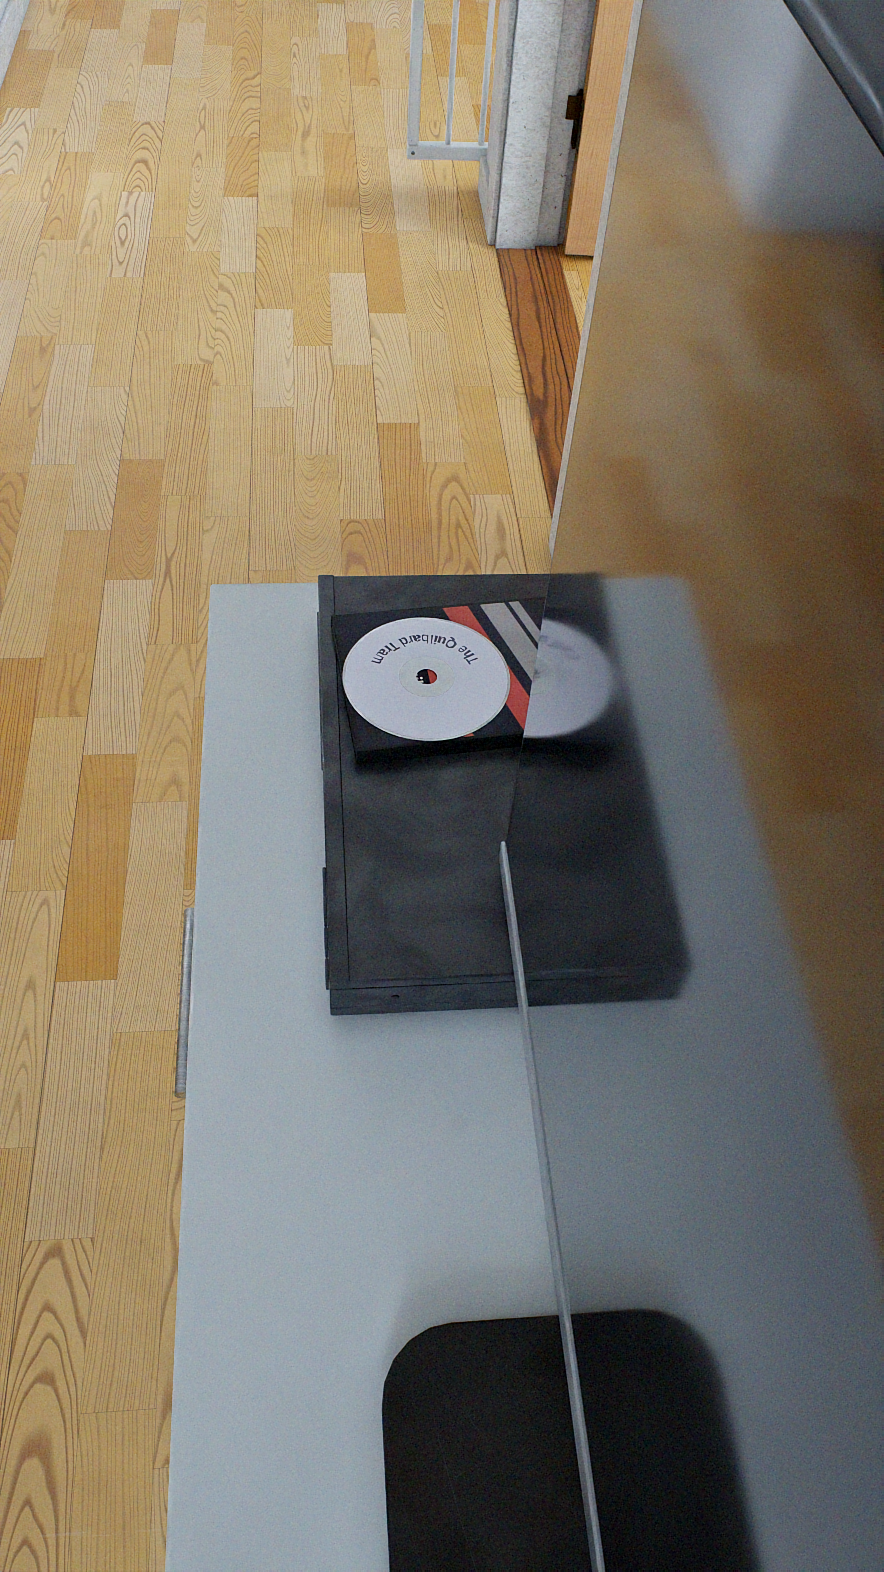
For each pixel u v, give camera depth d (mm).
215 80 2758
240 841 880
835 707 274
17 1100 1273
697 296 363
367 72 2828
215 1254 703
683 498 384
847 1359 277
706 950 374
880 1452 261
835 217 266
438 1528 614
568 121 2205
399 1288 698
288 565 1791
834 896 278
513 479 1942
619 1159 496
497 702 884
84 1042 1317
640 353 429
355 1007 784
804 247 283
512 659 913
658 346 406
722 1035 361
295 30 2951
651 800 432
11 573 1748
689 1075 395
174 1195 1222
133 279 2234
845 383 264
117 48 2835
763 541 316
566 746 581
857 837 265
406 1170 740
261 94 2727
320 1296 693
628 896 469
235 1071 773
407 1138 752
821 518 279
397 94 2766
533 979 694
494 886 807
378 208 2443
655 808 427
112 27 2905
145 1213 1210
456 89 2799
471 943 779
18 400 1994
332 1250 709
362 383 2076
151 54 2824
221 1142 744
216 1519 622
